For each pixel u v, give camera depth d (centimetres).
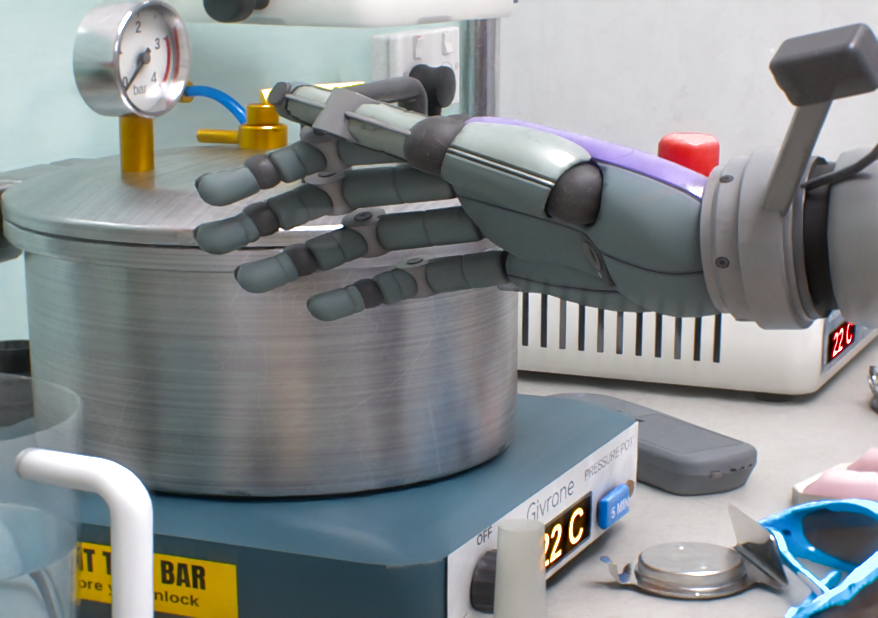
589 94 166.5
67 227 78.3
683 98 163.4
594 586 88.7
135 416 80.0
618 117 166.1
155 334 78.5
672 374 122.1
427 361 80.6
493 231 65.6
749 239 56.8
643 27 163.2
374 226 67.3
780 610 85.4
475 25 133.2
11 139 112.3
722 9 160.2
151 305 78.3
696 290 59.5
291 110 64.1
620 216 59.1
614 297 63.1
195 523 78.0
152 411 79.5
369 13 111.7
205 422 79.0
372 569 74.6
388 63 152.5
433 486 82.3
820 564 91.4
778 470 106.8
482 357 83.1
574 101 167.2
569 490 87.0
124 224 76.9
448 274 67.4
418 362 80.3
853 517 89.2
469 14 119.0
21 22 111.7
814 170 58.3
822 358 119.8
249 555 76.6
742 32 160.0
